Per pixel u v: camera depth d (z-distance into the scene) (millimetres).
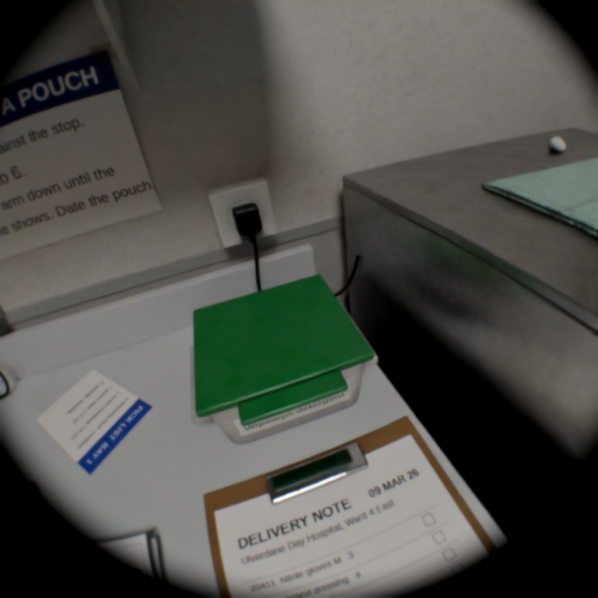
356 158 503
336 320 339
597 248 228
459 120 538
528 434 249
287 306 371
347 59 425
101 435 346
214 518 260
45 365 445
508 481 286
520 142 526
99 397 397
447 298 318
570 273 208
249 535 245
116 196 400
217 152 425
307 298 379
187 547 241
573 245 237
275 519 255
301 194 499
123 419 365
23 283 406
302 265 529
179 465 312
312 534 241
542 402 228
